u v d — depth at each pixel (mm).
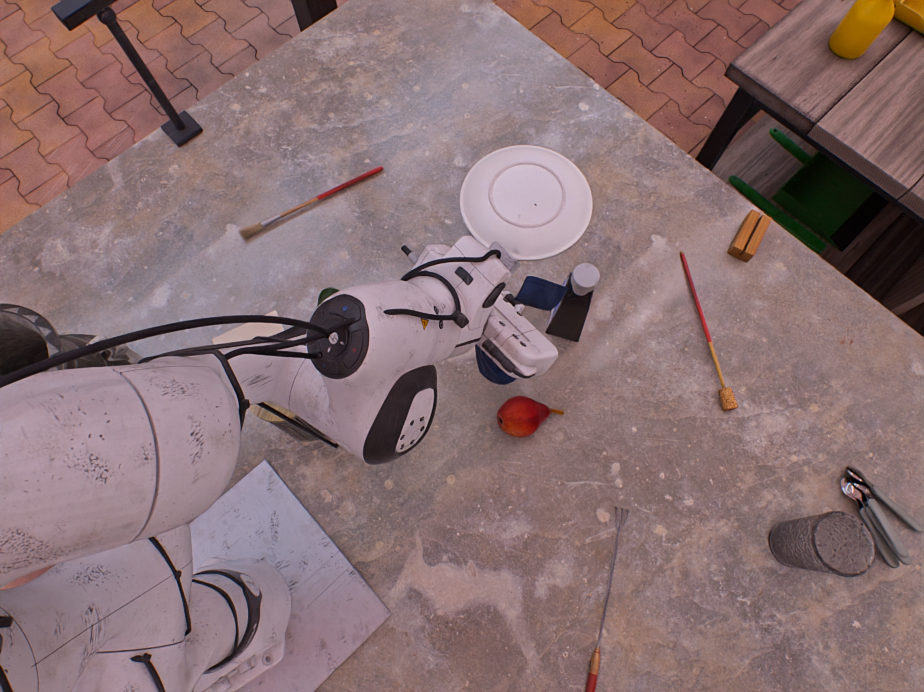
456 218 1113
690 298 1054
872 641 868
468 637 875
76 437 300
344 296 493
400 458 964
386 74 1229
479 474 954
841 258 1456
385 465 960
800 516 928
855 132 1028
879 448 962
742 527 923
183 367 398
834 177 1530
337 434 551
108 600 496
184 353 439
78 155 2133
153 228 1112
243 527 920
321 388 555
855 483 928
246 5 2367
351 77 1228
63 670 439
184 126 1173
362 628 871
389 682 856
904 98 1051
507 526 927
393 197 1130
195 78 2245
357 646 863
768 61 1082
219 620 669
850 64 1078
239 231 1095
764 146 1569
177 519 359
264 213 1121
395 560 912
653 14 2330
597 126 1180
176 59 2277
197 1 2377
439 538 922
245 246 1097
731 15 2325
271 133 1182
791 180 1529
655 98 2193
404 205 1123
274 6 2364
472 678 857
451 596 894
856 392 993
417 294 532
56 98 2220
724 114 1203
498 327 636
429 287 565
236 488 940
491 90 1213
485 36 1261
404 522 930
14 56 2290
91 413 312
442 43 1256
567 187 1104
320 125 1188
